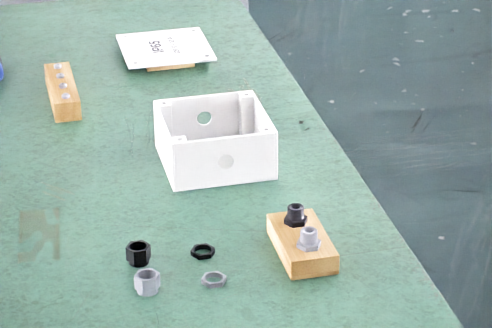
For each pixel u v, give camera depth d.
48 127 1.418
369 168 2.994
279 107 1.460
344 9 3.953
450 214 2.794
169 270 1.148
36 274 1.144
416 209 2.816
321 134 1.395
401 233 2.723
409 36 3.744
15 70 1.565
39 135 1.400
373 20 3.865
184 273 1.143
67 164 1.337
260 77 1.538
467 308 2.464
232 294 1.111
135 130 1.409
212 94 1.361
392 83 3.437
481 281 2.550
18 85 1.524
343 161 1.337
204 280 1.123
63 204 1.260
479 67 3.530
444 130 3.173
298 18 3.887
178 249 1.180
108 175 1.314
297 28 3.811
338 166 1.327
